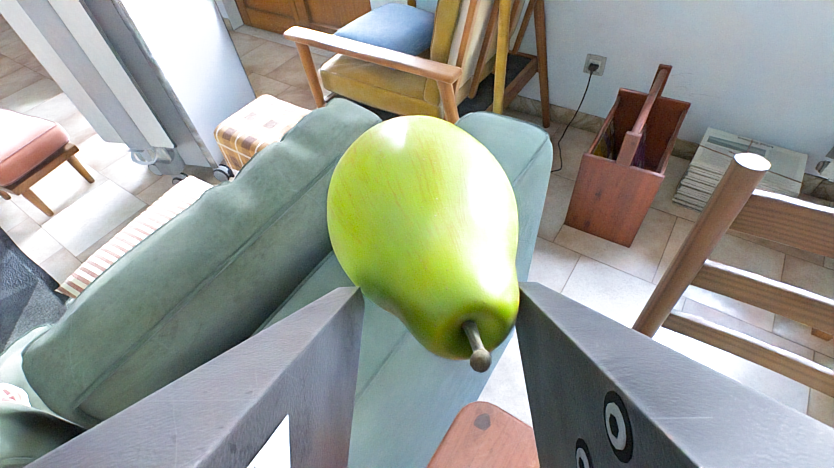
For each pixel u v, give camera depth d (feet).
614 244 4.744
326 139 1.782
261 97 3.731
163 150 5.536
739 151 4.590
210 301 1.490
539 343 0.306
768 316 4.029
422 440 2.155
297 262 1.829
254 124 3.461
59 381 1.227
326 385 0.277
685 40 4.630
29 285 5.146
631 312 4.194
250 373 0.201
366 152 0.439
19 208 6.154
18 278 5.237
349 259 0.420
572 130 6.103
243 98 6.234
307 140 1.785
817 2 3.819
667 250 4.626
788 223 1.493
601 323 0.259
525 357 0.359
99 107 4.875
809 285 4.195
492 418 1.377
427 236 0.350
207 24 5.357
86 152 6.919
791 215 1.468
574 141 5.942
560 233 4.917
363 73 4.944
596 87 5.578
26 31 4.306
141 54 4.617
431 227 0.355
